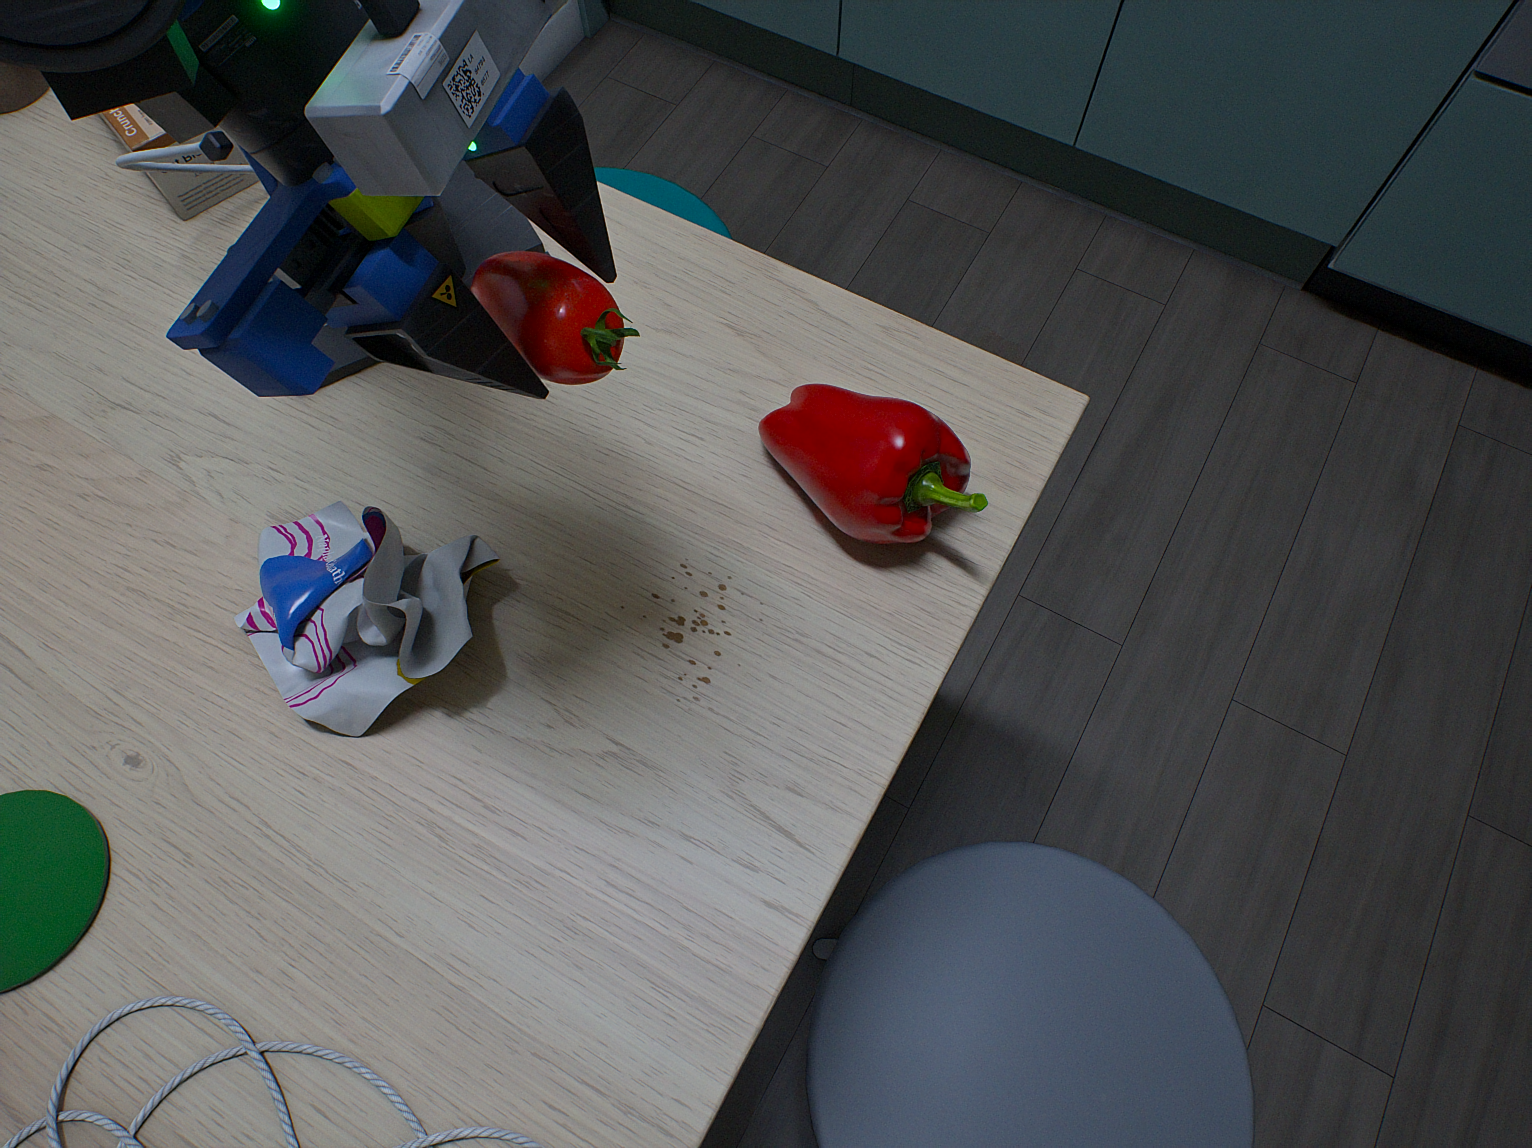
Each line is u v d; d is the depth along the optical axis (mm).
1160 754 1258
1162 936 745
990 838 1217
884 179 1669
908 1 1431
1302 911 1178
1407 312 1504
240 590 552
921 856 1208
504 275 336
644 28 1817
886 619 541
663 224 660
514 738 515
